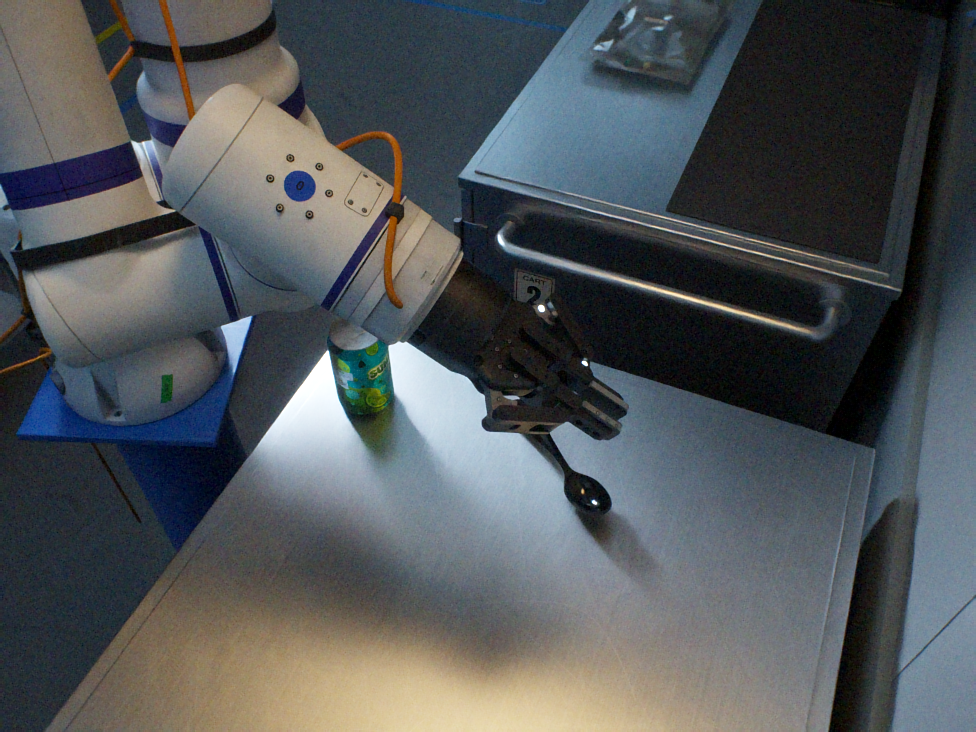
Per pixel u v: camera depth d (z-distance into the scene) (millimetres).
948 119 1462
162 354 938
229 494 925
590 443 956
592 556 864
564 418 615
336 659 798
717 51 1512
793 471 927
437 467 938
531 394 638
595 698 771
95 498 2107
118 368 923
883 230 1186
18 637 1874
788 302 1210
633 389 1007
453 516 897
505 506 904
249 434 2229
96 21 3717
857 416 1512
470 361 600
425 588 844
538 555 866
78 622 1894
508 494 914
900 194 1239
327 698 774
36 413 984
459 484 923
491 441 960
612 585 843
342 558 867
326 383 1020
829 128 1349
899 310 1320
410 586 846
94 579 1963
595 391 640
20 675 1818
